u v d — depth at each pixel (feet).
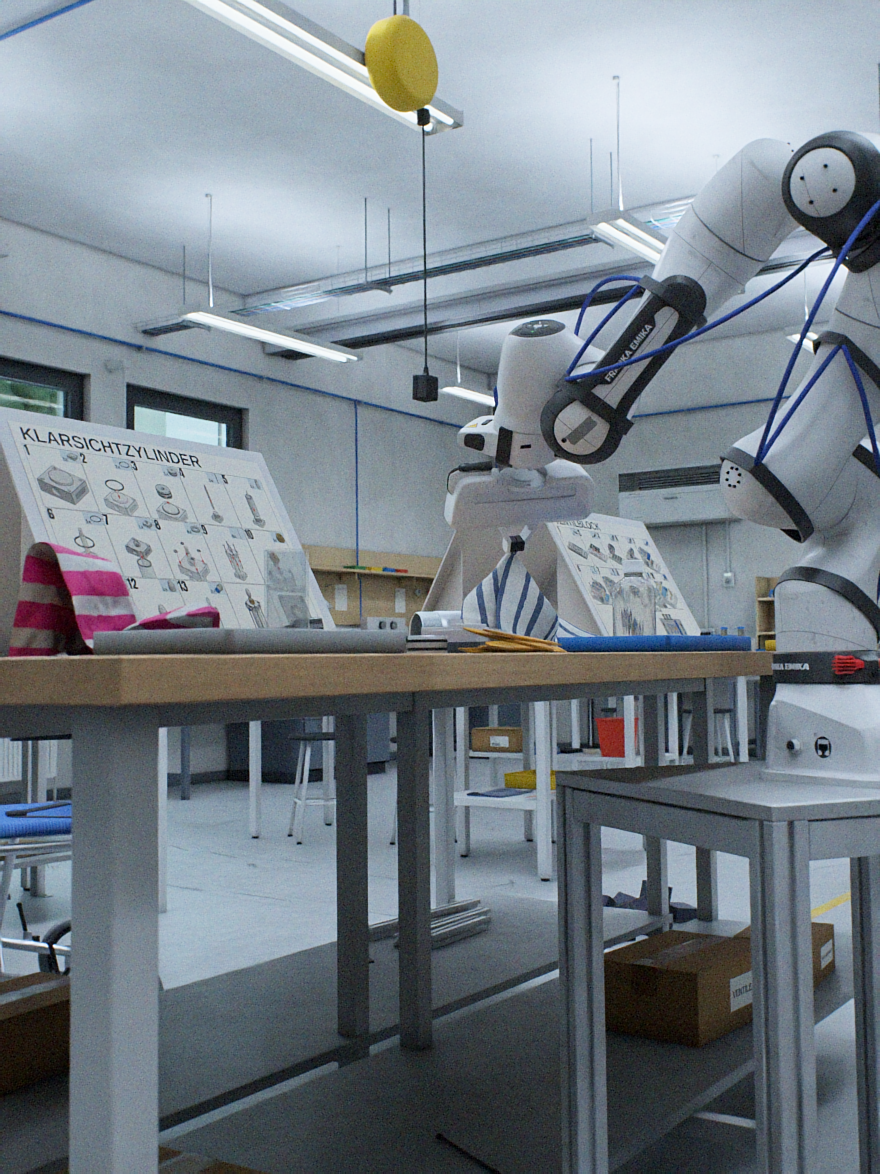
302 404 33.745
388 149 23.009
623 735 23.404
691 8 18.126
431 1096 6.206
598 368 4.963
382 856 18.539
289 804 25.373
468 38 18.924
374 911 14.503
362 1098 6.190
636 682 9.334
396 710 6.955
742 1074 6.615
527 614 5.718
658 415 37.942
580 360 5.296
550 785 17.817
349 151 23.078
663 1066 6.616
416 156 23.346
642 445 38.184
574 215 26.569
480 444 5.575
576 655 4.027
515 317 29.506
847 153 4.286
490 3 17.920
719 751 28.419
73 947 2.703
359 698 6.698
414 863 7.021
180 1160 4.246
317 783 29.617
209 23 18.385
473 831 21.092
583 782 4.939
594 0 17.873
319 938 13.132
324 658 3.029
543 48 19.263
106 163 23.495
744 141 22.847
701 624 36.884
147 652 3.233
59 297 27.407
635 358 4.767
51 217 26.306
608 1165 5.406
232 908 14.781
